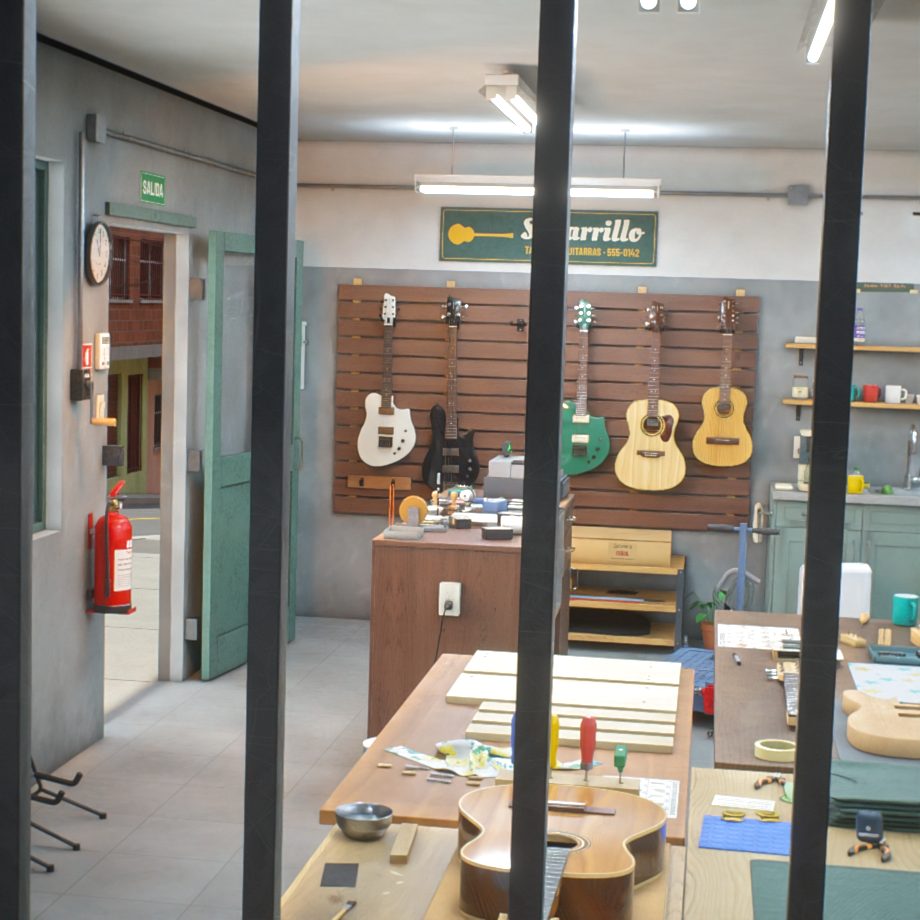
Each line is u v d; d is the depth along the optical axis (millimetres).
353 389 9522
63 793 5581
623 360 9259
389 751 3674
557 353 576
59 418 6353
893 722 3882
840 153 556
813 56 4940
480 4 4960
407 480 9486
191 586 8054
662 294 9194
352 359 9488
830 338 562
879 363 9091
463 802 2962
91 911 4998
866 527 8726
